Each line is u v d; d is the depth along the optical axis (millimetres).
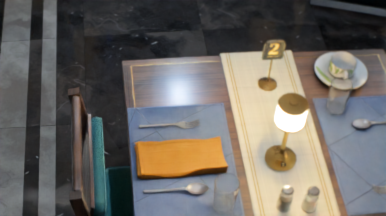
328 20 3521
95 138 2083
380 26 3470
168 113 2174
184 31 3534
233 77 2255
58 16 3678
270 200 1942
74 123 2011
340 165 1998
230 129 2118
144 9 3666
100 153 2048
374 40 3406
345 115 2118
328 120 2110
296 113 1821
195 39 3491
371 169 1980
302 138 2074
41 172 3025
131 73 2301
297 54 2306
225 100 2195
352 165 1995
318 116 2121
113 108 3231
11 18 3697
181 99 2211
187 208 1945
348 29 3469
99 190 1961
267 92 2204
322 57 2265
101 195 1951
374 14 3532
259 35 3479
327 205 1915
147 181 2014
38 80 3383
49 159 3067
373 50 2296
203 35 3506
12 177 3019
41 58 3481
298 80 2227
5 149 3122
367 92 2176
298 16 3554
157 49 3462
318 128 2096
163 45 3478
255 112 2154
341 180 1964
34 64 3457
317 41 3426
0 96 3334
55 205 2910
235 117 2146
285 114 1837
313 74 2242
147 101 2216
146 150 2066
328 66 2248
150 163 2038
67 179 2991
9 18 3698
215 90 2226
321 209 1909
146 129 2139
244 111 2159
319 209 1910
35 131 3177
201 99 2205
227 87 2230
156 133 2127
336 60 2233
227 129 2115
